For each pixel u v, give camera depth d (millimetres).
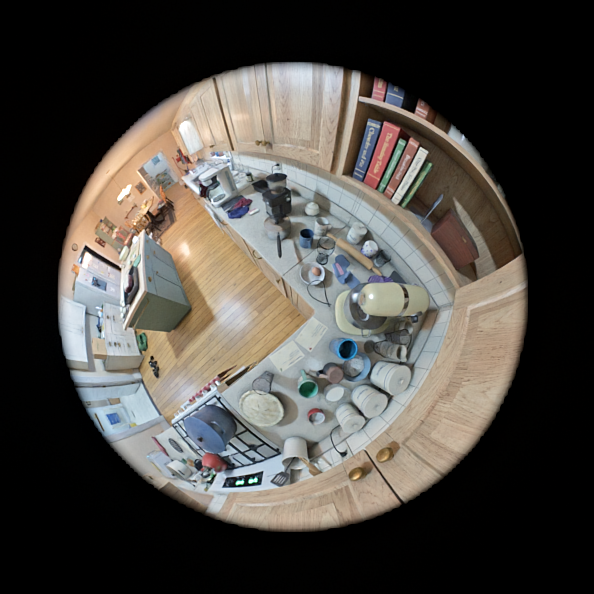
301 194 910
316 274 692
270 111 164
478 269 189
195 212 2245
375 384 508
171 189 3118
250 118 215
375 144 160
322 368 600
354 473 70
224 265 1795
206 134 393
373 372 537
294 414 532
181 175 2666
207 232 2009
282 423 515
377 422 366
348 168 303
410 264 614
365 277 721
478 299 110
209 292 1690
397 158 155
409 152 111
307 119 167
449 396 79
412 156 115
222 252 1860
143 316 887
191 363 1420
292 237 802
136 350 1243
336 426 497
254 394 520
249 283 1707
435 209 274
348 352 527
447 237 199
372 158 209
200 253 1884
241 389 573
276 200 696
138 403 1012
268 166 854
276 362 613
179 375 1356
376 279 713
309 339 641
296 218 849
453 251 201
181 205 2454
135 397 1048
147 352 1419
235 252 1847
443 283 450
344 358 467
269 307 1618
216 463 303
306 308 1025
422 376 369
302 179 776
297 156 346
